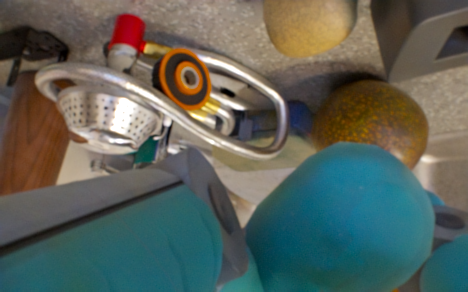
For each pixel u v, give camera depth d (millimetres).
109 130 295
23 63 418
